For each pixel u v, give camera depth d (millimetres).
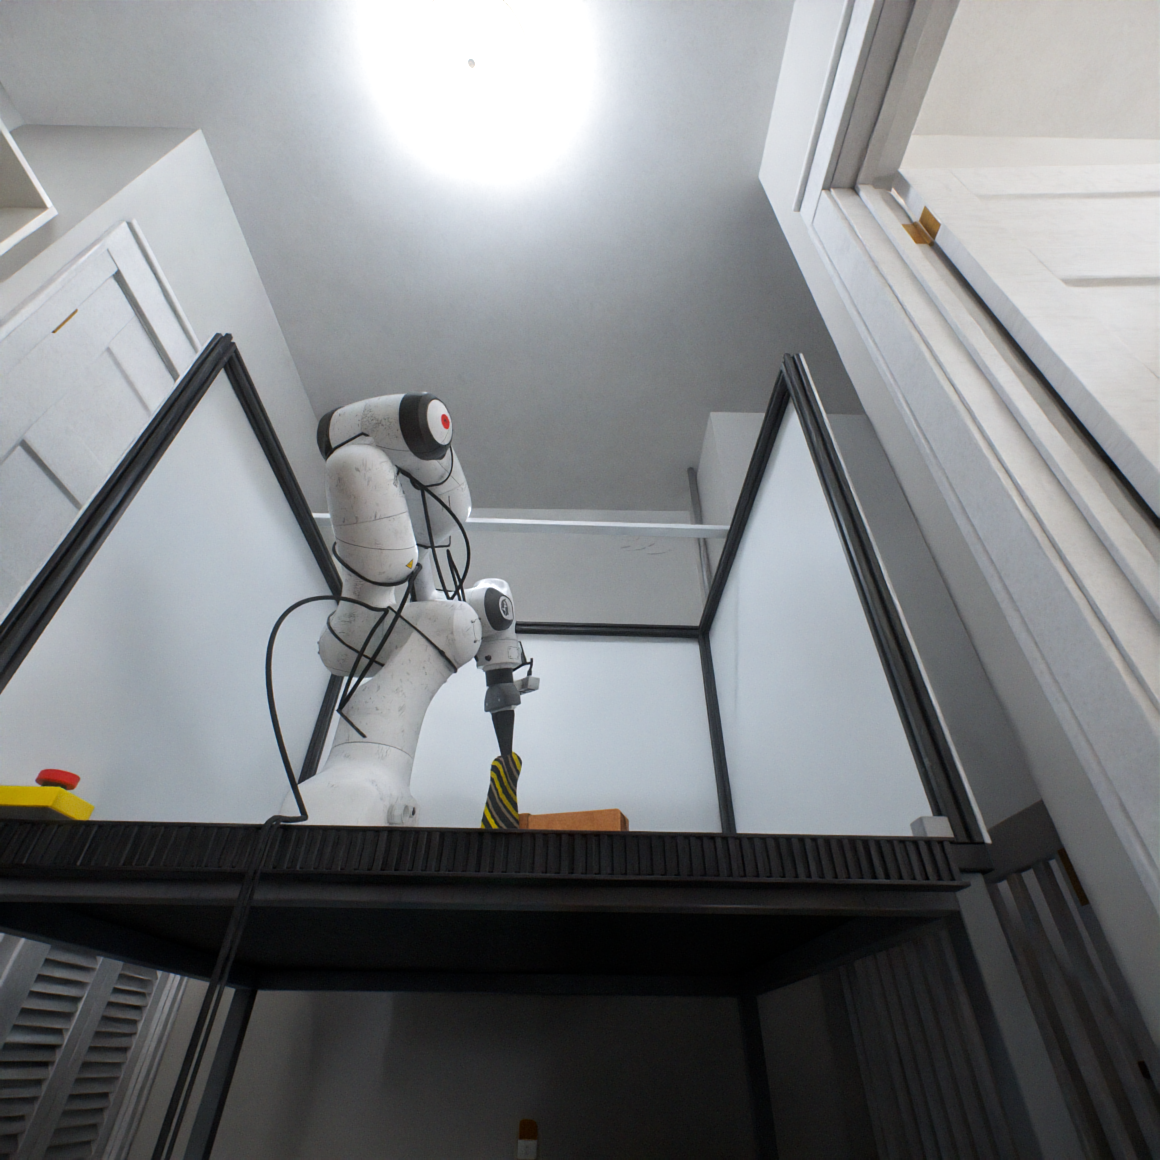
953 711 1755
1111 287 1003
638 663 1908
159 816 1069
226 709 1269
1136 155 1760
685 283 2203
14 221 1369
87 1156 1512
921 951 1043
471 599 1157
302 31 1676
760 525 1441
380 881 587
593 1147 1608
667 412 2636
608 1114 1649
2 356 1218
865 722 902
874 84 1215
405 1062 1712
